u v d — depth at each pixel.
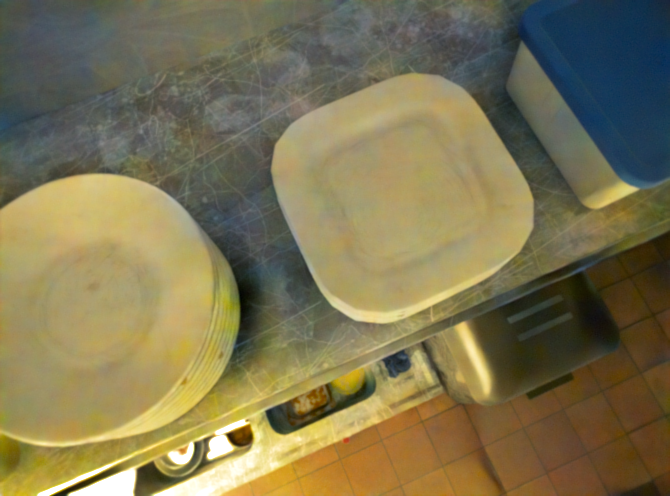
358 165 0.522
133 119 0.616
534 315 1.206
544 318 1.203
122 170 0.596
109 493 1.494
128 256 0.448
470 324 1.220
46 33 0.526
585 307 1.213
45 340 0.428
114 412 0.390
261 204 0.579
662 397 2.252
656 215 0.563
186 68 0.635
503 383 1.183
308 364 0.526
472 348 1.215
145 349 0.420
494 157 0.512
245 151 0.599
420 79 0.539
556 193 0.574
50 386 0.409
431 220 0.503
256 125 0.609
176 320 0.419
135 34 0.573
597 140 0.473
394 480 2.182
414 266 0.485
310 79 0.626
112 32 0.558
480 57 0.629
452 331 1.271
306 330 0.536
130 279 0.441
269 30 0.653
